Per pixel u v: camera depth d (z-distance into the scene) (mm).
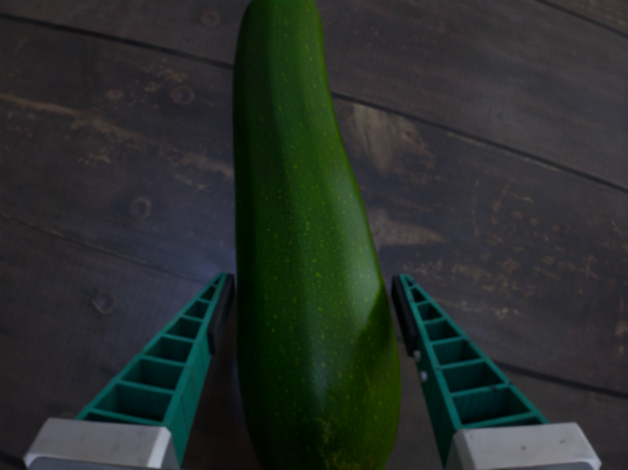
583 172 200
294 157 146
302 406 120
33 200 180
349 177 152
